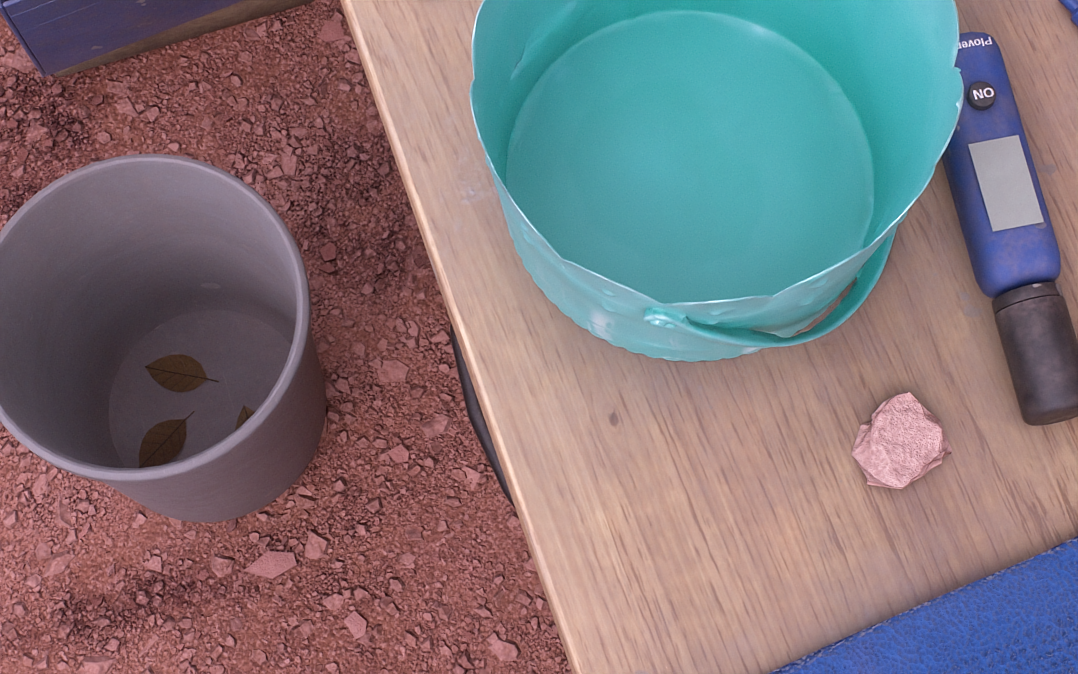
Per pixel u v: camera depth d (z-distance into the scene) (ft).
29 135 5.717
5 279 4.624
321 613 5.262
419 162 2.628
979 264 2.501
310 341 4.820
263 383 5.436
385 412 5.436
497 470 2.876
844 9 2.512
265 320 5.486
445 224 2.600
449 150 2.633
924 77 2.363
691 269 2.562
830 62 2.631
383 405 5.442
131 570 5.304
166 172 4.653
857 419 2.509
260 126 5.707
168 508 5.045
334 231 5.607
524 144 2.621
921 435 2.477
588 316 2.433
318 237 5.602
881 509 2.472
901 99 2.460
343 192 5.645
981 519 2.466
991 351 2.535
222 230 4.960
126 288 5.244
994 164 2.509
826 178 2.605
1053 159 2.617
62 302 4.990
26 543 5.333
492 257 2.584
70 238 4.816
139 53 5.770
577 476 2.490
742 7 2.653
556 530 2.469
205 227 4.976
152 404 5.421
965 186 2.518
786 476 2.487
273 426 4.654
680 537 2.464
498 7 2.316
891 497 2.476
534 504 2.479
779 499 2.477
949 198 2.602
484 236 2.594
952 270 2.570
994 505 2.471
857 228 2.584
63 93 5.754
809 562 2.452
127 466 5.367
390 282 5.558
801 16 2.602
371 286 5.554
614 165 2.606
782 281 2.558
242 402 5.420
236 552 5.317
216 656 5.227
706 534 2.465
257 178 5.657
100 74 5.771
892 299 2.559
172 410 5.415
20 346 4.773
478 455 5.393
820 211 2.590
